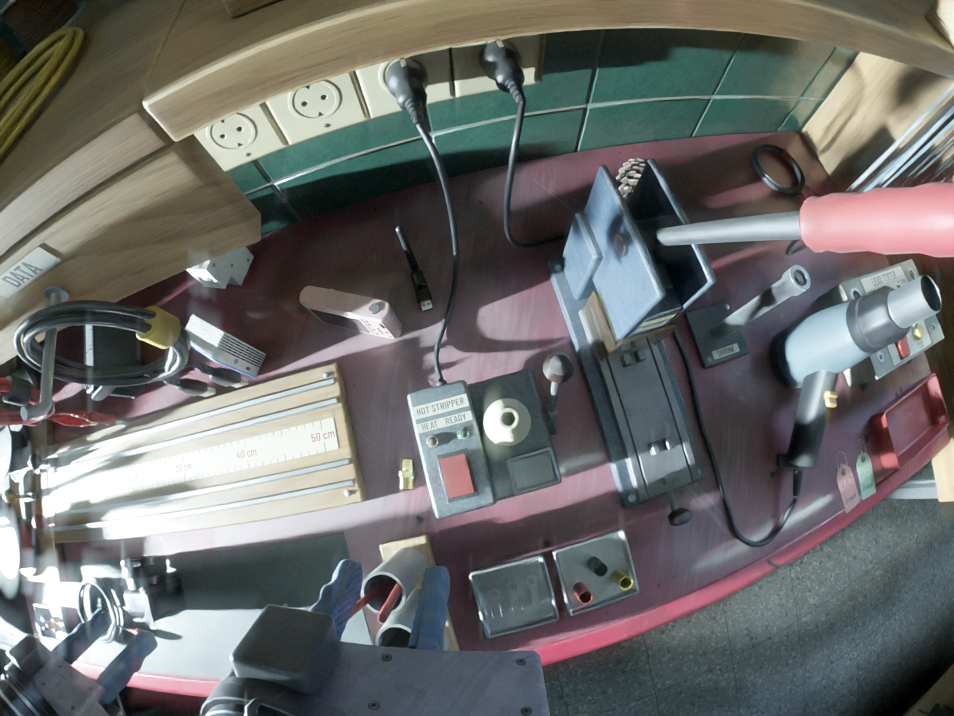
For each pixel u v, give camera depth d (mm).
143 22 101
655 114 468
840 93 409
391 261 481
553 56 358
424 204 502
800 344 365
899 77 295
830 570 1033
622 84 409
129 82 86
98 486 402
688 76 404
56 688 160
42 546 376
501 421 324
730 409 412
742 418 408
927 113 141
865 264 454
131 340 446
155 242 136
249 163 387
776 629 999
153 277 156
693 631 1035
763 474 389
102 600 369
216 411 418
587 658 1040
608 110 450
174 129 95
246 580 382
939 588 912
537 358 440
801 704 887
